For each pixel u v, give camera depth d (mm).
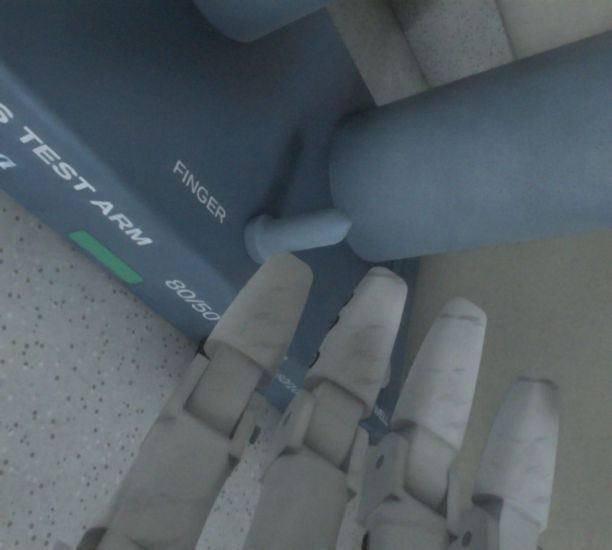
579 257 497
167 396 284
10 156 197
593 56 247
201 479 76
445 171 279
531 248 527
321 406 98
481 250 557
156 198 208
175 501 72
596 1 562
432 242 309
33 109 174
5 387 218
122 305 267
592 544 386
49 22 179
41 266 235
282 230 240
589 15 576
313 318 288
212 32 245
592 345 453
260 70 273
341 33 492
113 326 261
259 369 93
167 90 219
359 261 339
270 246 245
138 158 203
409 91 617
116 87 198
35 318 231
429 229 300
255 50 271
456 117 278
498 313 512
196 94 232
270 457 94
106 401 254
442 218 291
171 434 79
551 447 110
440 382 109
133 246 226
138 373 270
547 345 473
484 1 567
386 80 566
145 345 276
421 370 112
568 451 424
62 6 183
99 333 255
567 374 452
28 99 171
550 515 409
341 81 343
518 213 273
